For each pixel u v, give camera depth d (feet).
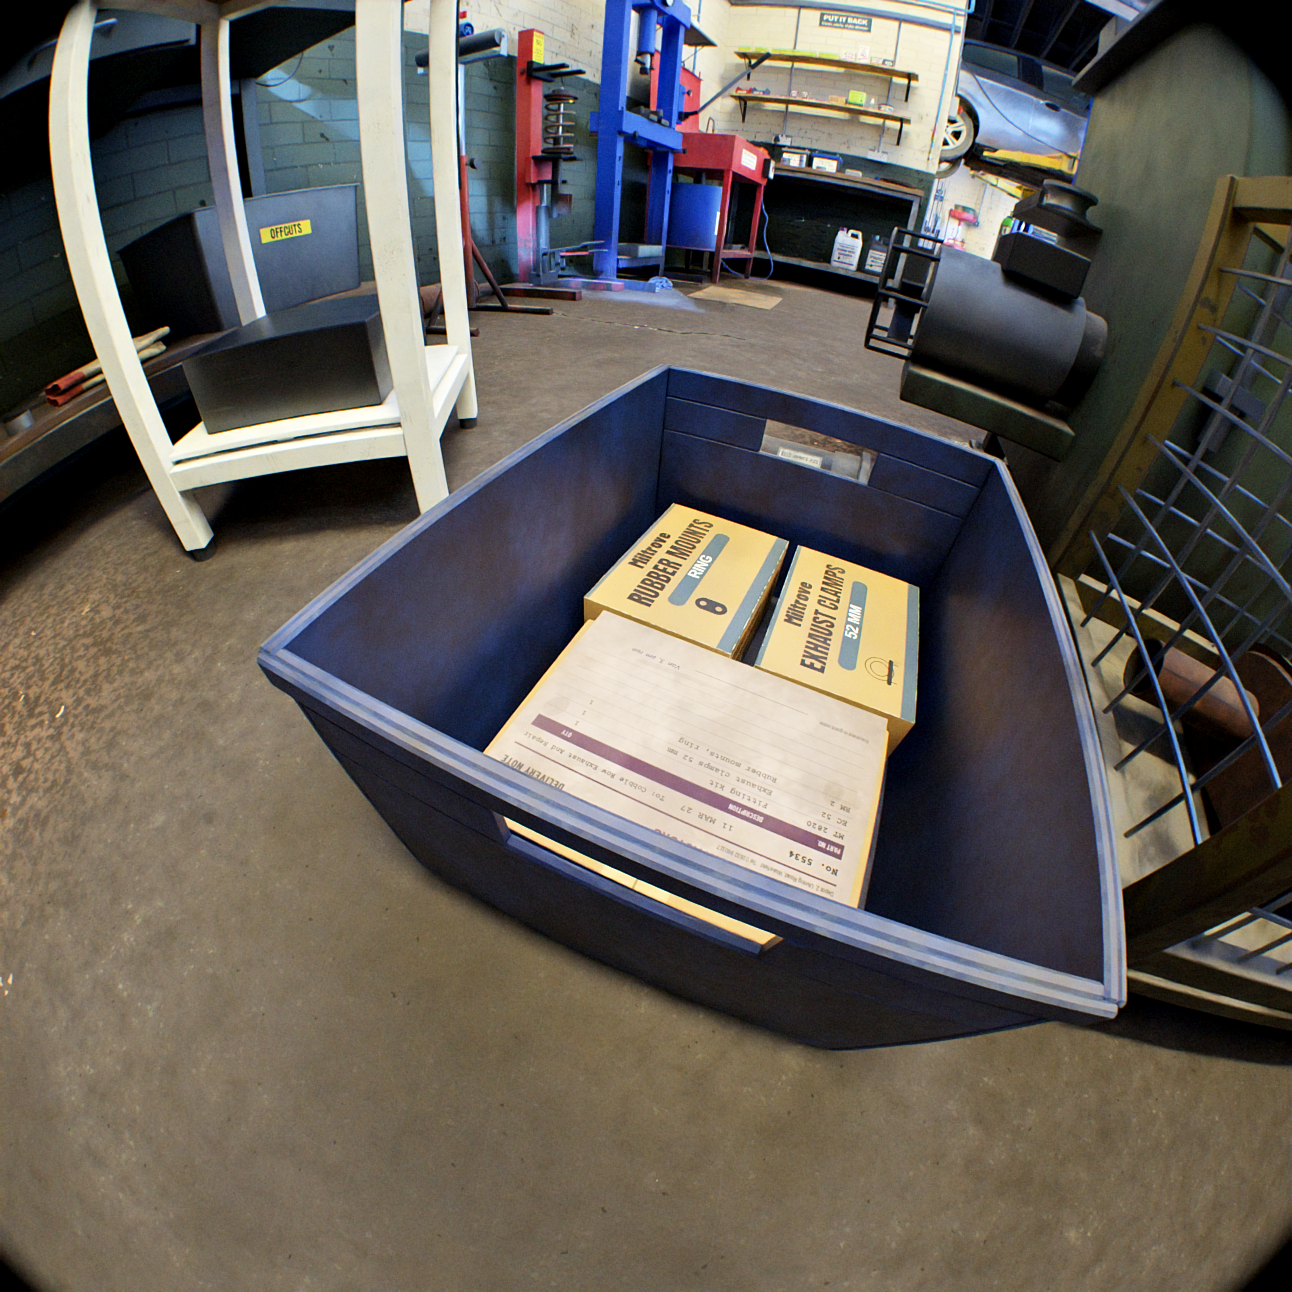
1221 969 0.487
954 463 1.166
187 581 1.674
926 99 6.643
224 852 1.004
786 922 0.371
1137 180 0.977
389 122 0.847
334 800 1.140
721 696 1.039
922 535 1.346
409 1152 0.659
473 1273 0.514
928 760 1.014
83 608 1.539
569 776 0.893
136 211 2.056
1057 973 0.324
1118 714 1.014
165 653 1.410
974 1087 0.756
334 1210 0.550
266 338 1.355
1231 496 0.995
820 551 1.537
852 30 5.966
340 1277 0.454
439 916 0.985
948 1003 0.417
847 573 1.400
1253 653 0.766
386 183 0.980
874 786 0.909
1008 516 0.951
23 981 0.632
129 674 1.333
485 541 0.859
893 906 0.880
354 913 0.964
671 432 1.466
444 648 0.858
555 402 2.976
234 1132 0.603
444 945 0.945
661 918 0.547
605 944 0.789
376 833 1.097
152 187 2.037
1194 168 0.590
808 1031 0.746
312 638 0.571
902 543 1.393
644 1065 0.818
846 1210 0.613
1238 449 0.901
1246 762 0.715
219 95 0.992
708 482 1.537
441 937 0.956
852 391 3.746
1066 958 0.382
